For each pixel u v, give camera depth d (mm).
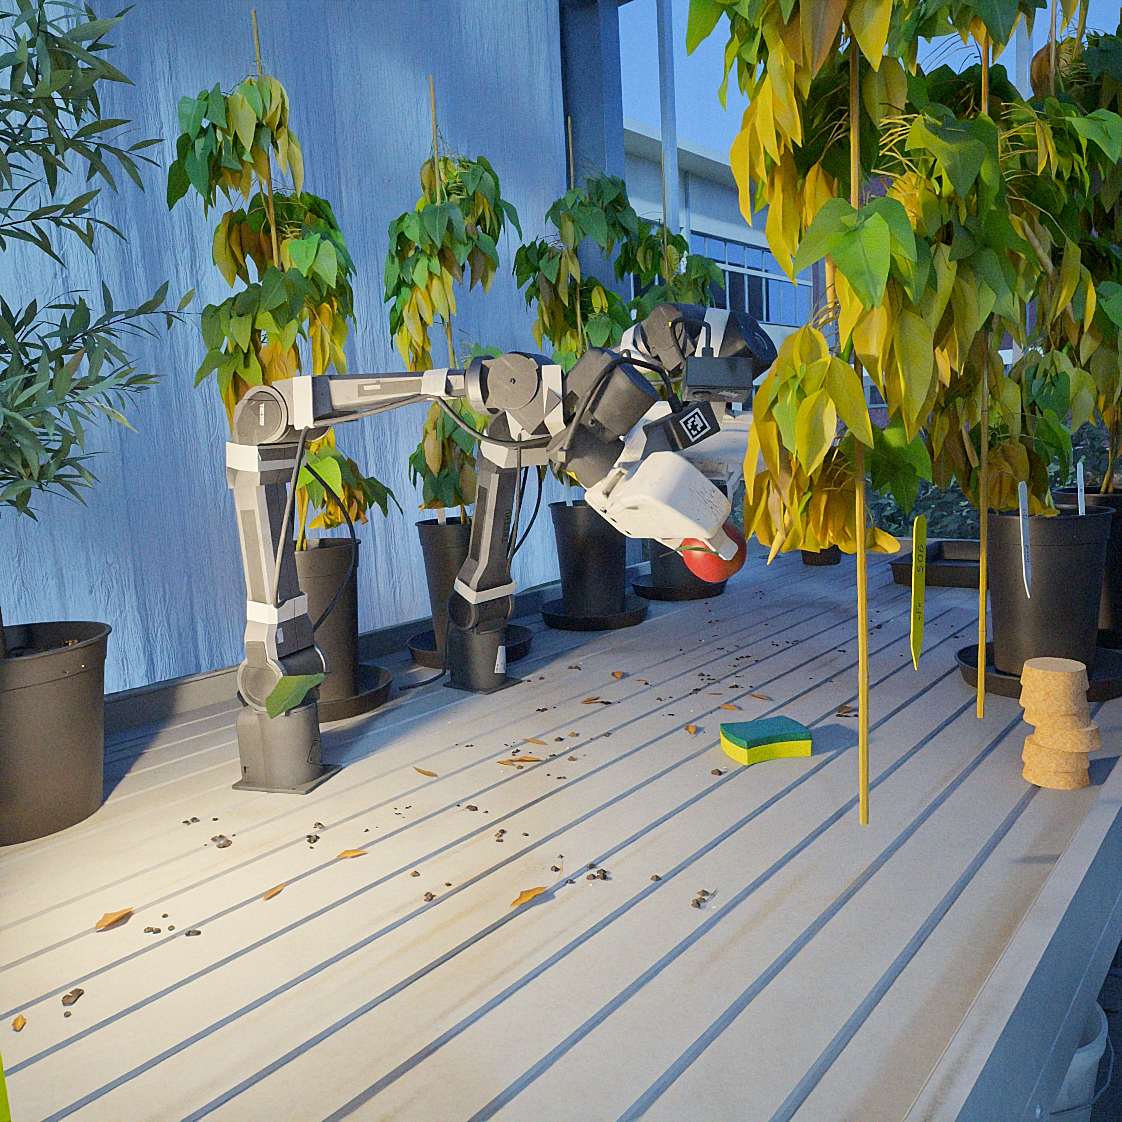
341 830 889
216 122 1123
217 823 922
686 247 2003
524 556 3074
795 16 635
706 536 793
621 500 823
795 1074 524
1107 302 1076
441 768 1041
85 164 1879
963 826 823
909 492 755
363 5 2473
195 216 2161
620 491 860
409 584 2688
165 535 2076
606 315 1721
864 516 709
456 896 749
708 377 908
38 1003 639
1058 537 1142
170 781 1051
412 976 643
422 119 2561
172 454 2106
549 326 1694
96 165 956
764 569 2300
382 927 707
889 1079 516
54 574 1913
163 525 2070
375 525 2591
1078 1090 1340
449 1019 591
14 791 887
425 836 865
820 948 647
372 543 2585
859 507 708
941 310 620
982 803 869
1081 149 887
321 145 2373
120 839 897
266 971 657
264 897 761
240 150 1150
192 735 1213
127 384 1027
